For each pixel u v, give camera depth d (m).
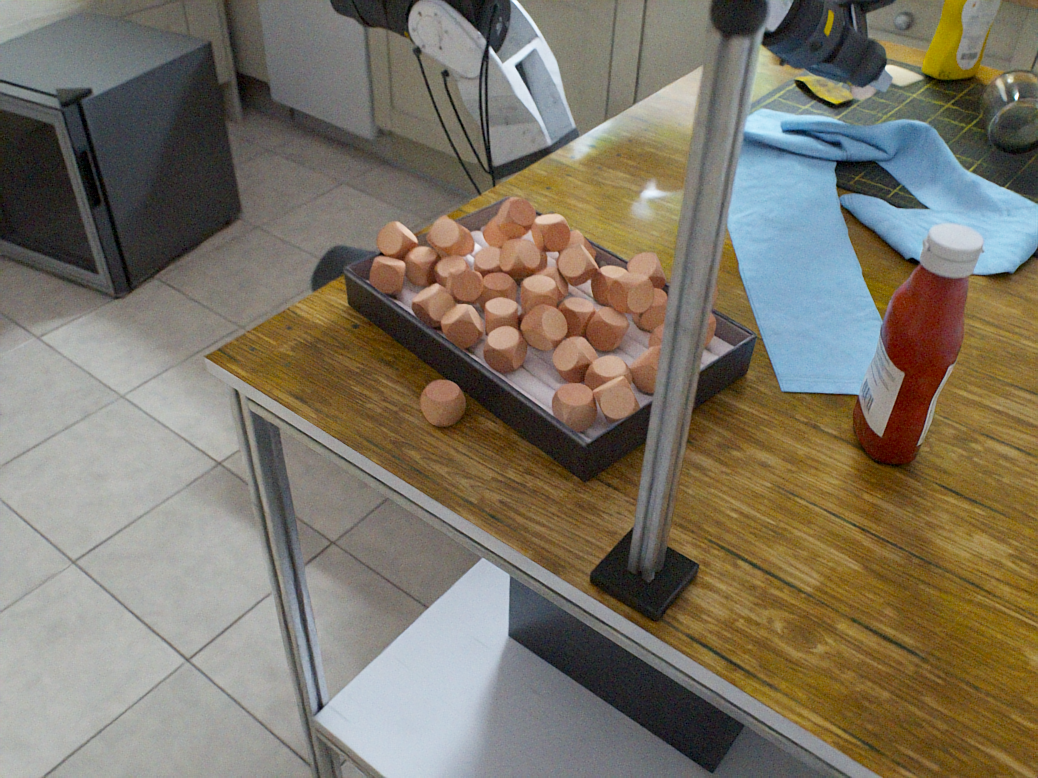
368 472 0.831
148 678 1.592
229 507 1.887
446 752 1.259
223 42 3.010
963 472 0.822
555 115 1.604
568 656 1.320
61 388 2.148
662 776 1.240
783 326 0.975
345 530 1.848
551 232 0.954
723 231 0.533
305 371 0.907
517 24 1.568
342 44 2.753
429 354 0.905
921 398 0.777
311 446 0.896
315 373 0.905
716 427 0.859
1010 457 0.838
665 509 0.665
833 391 0.898
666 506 0.664
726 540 0.758
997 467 0.828
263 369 0.908
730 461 0.826
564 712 1.307
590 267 0.924
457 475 0.807
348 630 1.673
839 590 0.723
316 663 1.243
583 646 1.283
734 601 0.713
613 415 0.793
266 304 2.411
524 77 1.582
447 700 1.317
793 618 0.702
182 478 1.944
